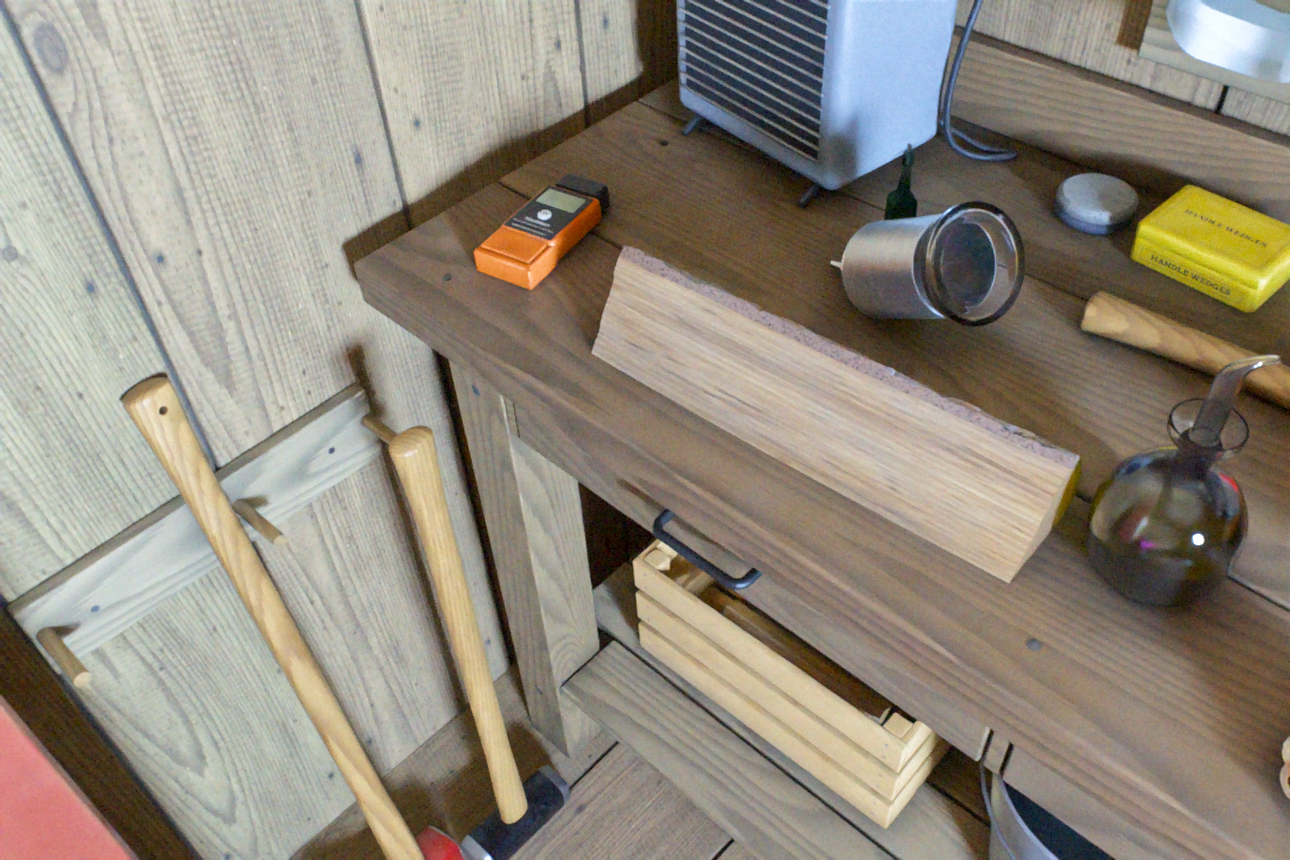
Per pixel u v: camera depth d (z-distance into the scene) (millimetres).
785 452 889
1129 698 734
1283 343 963
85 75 880
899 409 832
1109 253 1060
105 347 1003
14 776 842
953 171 1165
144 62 909
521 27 1184
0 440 971
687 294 924
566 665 1531
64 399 997
